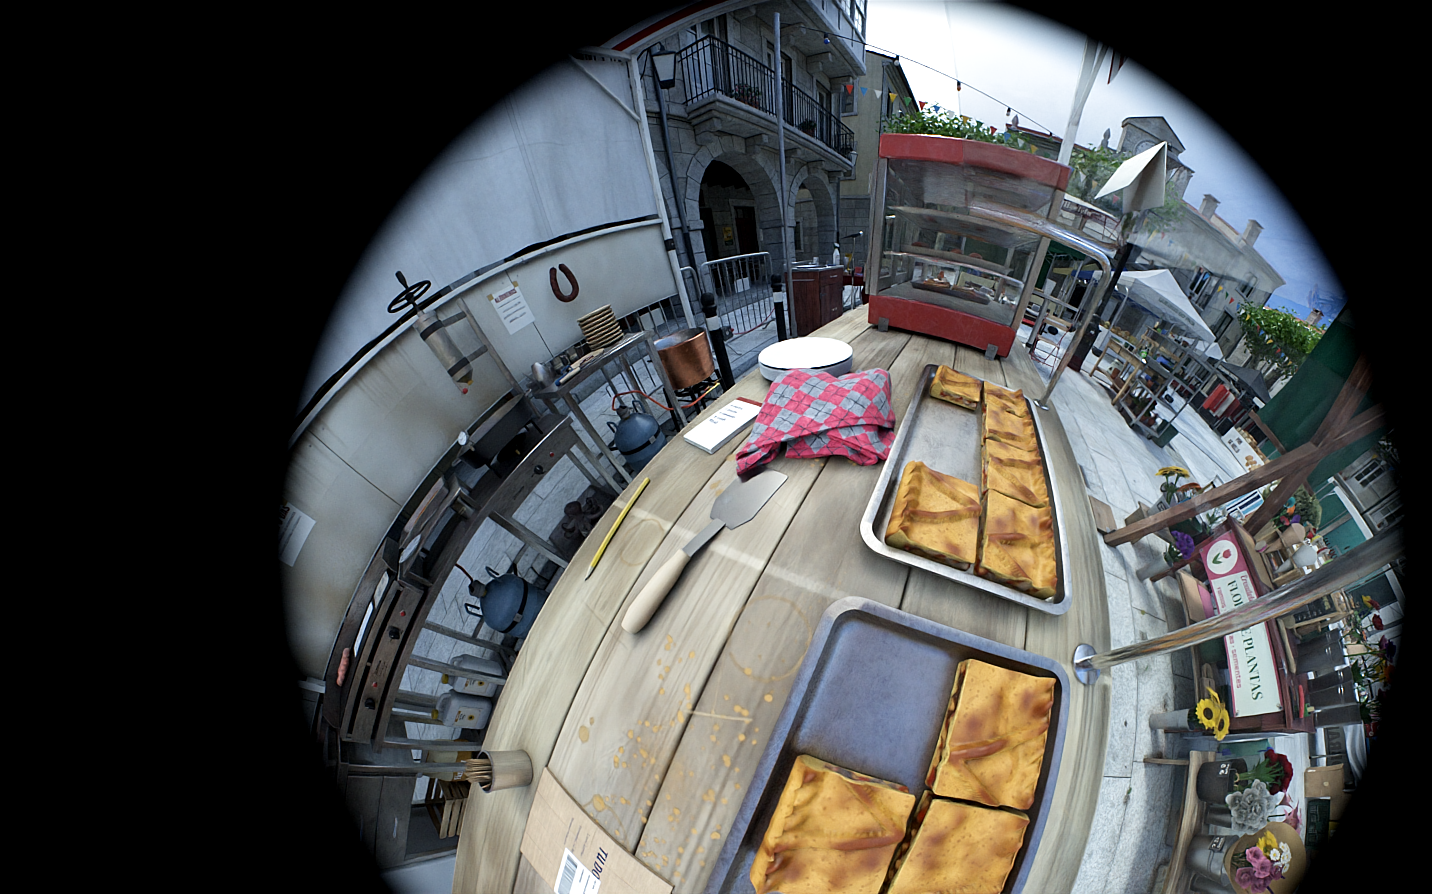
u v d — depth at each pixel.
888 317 0.578
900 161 0.234
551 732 0.144
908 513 0.233
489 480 0.556
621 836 0.111
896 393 0.412
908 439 0.334
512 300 0.381
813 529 0.267
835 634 0.209
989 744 0.142
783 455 0.323
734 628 0.216
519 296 0.399
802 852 0.113
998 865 0.097
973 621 0.222
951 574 0.221
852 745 0.170
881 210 0.337
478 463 0.454
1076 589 0.236
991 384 0.415
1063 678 0.172
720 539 0.260
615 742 0.154
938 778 0.139
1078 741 0.159
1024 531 0.243
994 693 0.166
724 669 0.198
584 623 0.205
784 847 0.109
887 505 0.279
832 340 0.450
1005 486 0.272
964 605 0.229
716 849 0.122
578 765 0.135
